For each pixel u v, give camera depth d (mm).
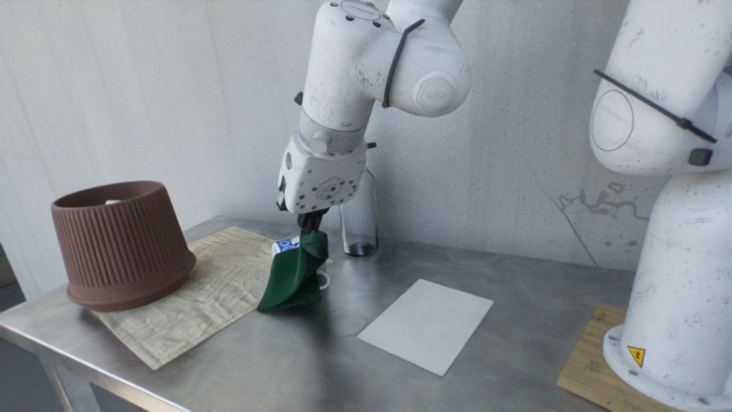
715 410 334
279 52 758
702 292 319
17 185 1469
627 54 273
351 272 661
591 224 617
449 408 381
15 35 1129
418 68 321
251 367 453
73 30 1007
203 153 955
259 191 916
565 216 630
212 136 920
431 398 395
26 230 1578
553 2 537
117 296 564
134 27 907
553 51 557
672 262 331
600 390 372
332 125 372
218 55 827
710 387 344
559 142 596
